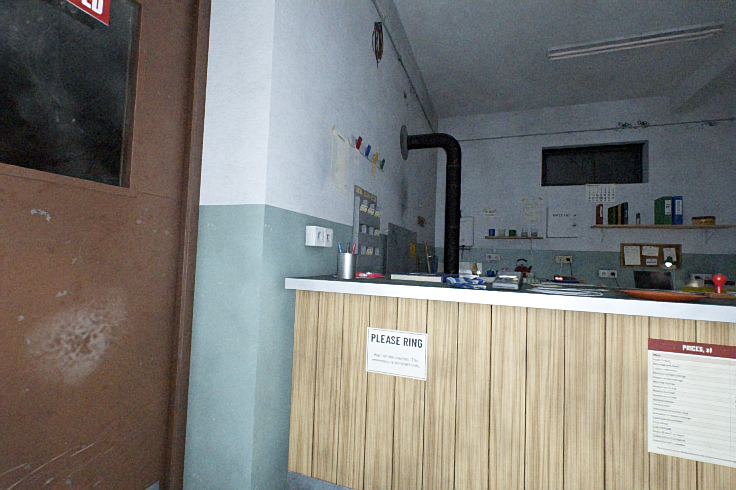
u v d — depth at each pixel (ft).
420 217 12.034
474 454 3.473
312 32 4.871
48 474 2.928
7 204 2.649
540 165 14.174
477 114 15.118
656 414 2.984
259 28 4.093
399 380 3.776
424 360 3.688
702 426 2.874
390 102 8.540
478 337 3.522
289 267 4.429
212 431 3.999
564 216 13.388
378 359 3.862
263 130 3.990
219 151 4.197
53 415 2.953
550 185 14.520
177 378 4.001
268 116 3.977
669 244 12.516
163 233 3.907
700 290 9.315
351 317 4.010
